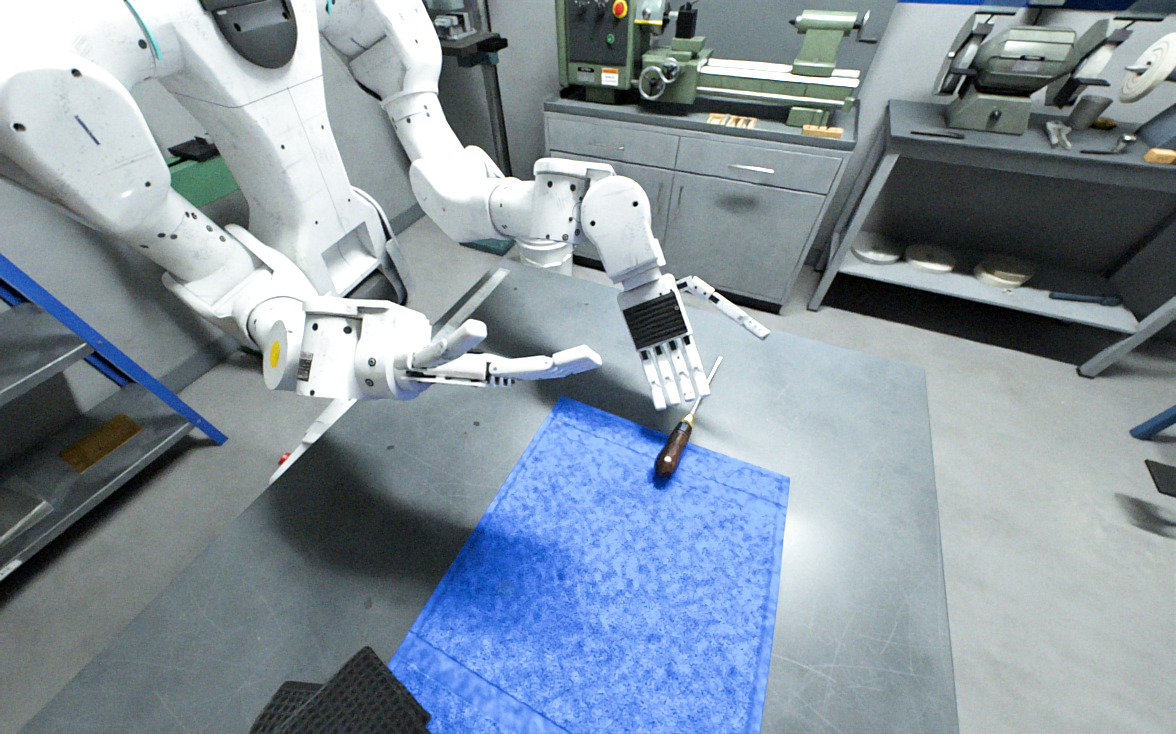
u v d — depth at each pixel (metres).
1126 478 1.442
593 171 0.499
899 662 0.410
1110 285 1.763
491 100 2.145
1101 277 1.776
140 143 0.404
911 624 0.431
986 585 1.231
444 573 0.475
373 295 0.784
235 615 0.451
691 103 1.645
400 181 2.516
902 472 0.544
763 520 0.502
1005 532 1.331
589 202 0.488
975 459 1.502
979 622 1.170
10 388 1.086
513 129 2.490
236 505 1.451
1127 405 1.642
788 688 0.399
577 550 0.483
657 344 0.555
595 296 0.798
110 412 1.530
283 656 0.425
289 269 0.599
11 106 0.318
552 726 0.381
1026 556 1.282
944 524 1.352
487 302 0.794
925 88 1.633
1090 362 1.713
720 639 0.422
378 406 0.635
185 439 1.637
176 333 1.729
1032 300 1.688
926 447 0.567
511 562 0.477
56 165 0.355
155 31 0.391
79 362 1.493
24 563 1.337
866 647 0.419
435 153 0.680
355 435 0.601
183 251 0.524
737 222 1.784
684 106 1.792
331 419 1.220
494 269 0.864
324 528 0.512
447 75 2.430
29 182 0.397
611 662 0.412
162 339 1.692
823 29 1.427
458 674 0.408
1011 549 1.296
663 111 1.756
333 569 0.480
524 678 0.405
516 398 0.639
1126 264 1.705
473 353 0.358
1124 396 1.671
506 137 2.296
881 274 1.824
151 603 0.461
